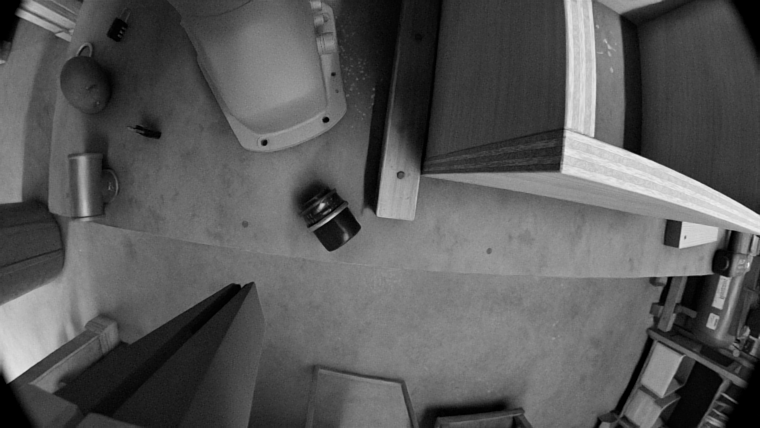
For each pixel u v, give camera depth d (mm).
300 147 325
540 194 330
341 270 1246
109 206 301
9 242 679
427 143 300
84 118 281
